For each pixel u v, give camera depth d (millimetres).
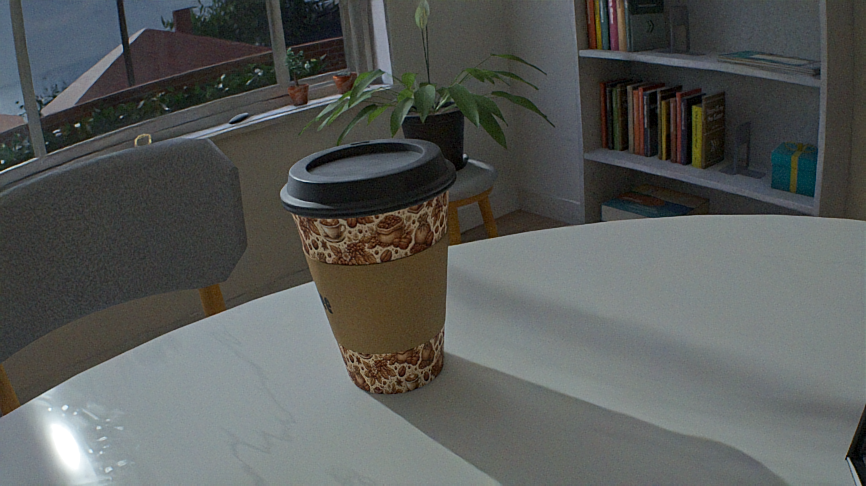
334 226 276
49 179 748
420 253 291
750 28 1571
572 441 277
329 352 369
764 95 1621
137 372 365
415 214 280
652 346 338
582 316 376
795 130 1579
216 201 806
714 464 248
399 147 321
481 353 353
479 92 2401
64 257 773
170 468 281
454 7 2213
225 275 842
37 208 739
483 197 1690
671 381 307
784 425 260
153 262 830
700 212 1879
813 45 1430
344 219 273
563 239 482
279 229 2028
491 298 409
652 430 275
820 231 446
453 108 1729
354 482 268
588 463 263
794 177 1444
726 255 427
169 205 811
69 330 1644
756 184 1542
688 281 400
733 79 1686
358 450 288
